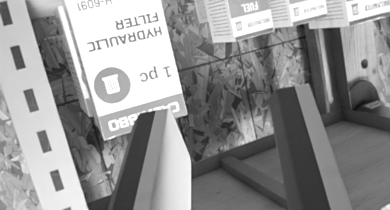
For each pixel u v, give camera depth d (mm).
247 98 1033
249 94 1033
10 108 326
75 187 355
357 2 544
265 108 1059
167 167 79
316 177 62
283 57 1062
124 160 78
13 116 327
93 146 886
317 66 1069
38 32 812
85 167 885
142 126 84
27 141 334
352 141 850
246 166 792
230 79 1005
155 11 433
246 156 891
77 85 605
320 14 526
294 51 1074
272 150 899
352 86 1074
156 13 434
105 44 419
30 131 334
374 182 661
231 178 802
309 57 1089
